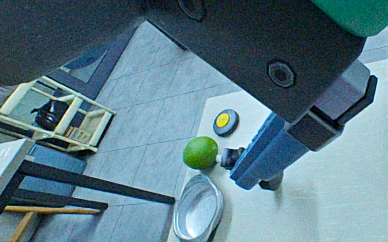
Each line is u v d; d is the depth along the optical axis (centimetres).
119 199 149.6
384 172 35.9
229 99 55.4
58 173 87.5
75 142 169.7
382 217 33.0
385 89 43.2
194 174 47.5
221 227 39.9
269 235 36.7
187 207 43.3
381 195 34.4
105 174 165.8
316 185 38.3
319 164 40.0
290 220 36.8
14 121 142.3
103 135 190.4
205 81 182.9
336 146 40.6
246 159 7.2
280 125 5.3
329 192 37.1
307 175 39.7
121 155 170.6
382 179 35.5
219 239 39.0
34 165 81.7
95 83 224.0
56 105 167.9
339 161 39.1
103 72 232.4
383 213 33.2
